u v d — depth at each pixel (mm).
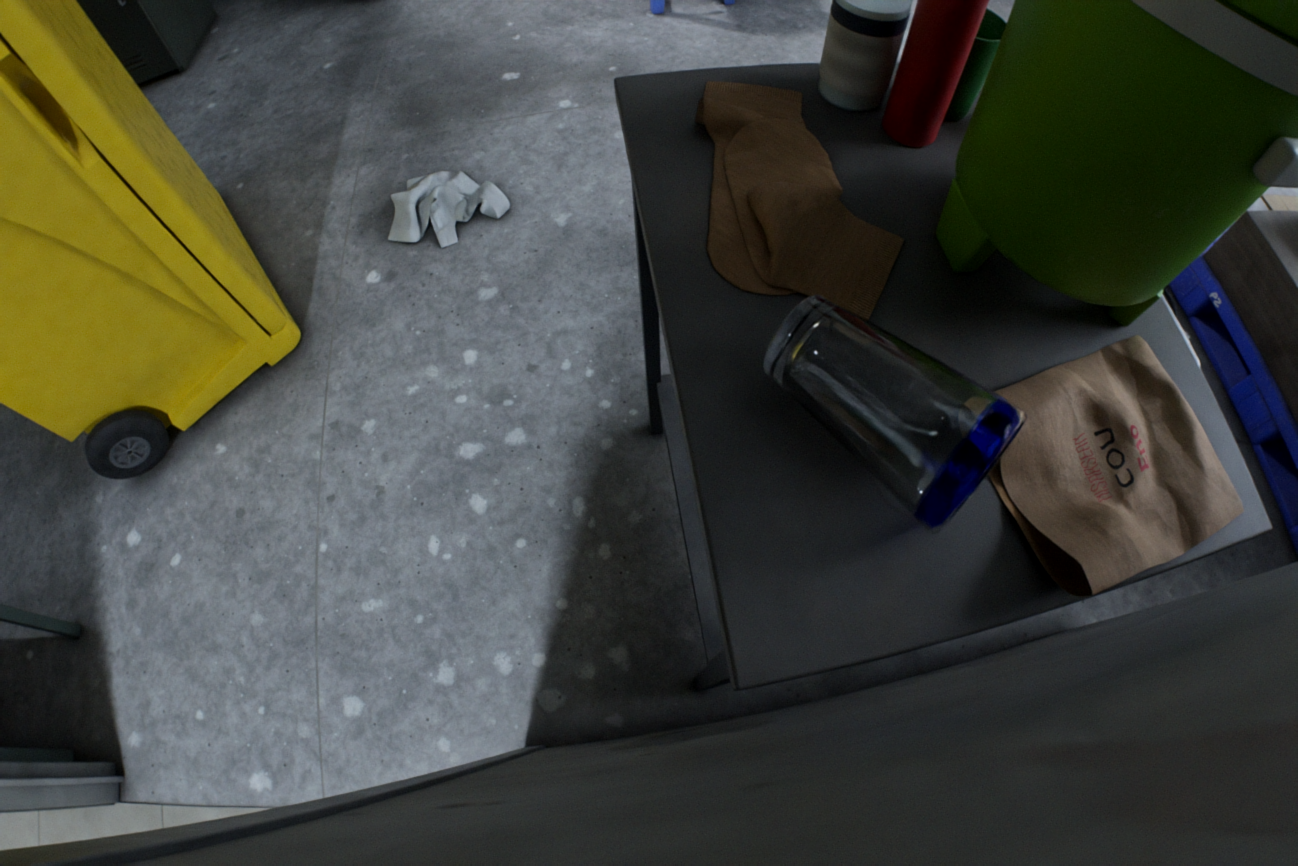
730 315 443
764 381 420
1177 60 225
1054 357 429
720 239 470
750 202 478
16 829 868
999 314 445
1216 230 306
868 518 379
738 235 472
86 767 883
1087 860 92
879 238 472
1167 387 407
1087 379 406
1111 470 385
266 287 1311
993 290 455
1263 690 151
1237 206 282
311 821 309
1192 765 117
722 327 438
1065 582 346
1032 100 316
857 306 444
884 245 469
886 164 513
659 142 522
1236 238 1205
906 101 486
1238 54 202
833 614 354
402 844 236
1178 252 325
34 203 720
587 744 965
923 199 495
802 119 535
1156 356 431
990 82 362
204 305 1117
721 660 504
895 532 375
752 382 420
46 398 949
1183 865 74
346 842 242
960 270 454
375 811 349
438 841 240
